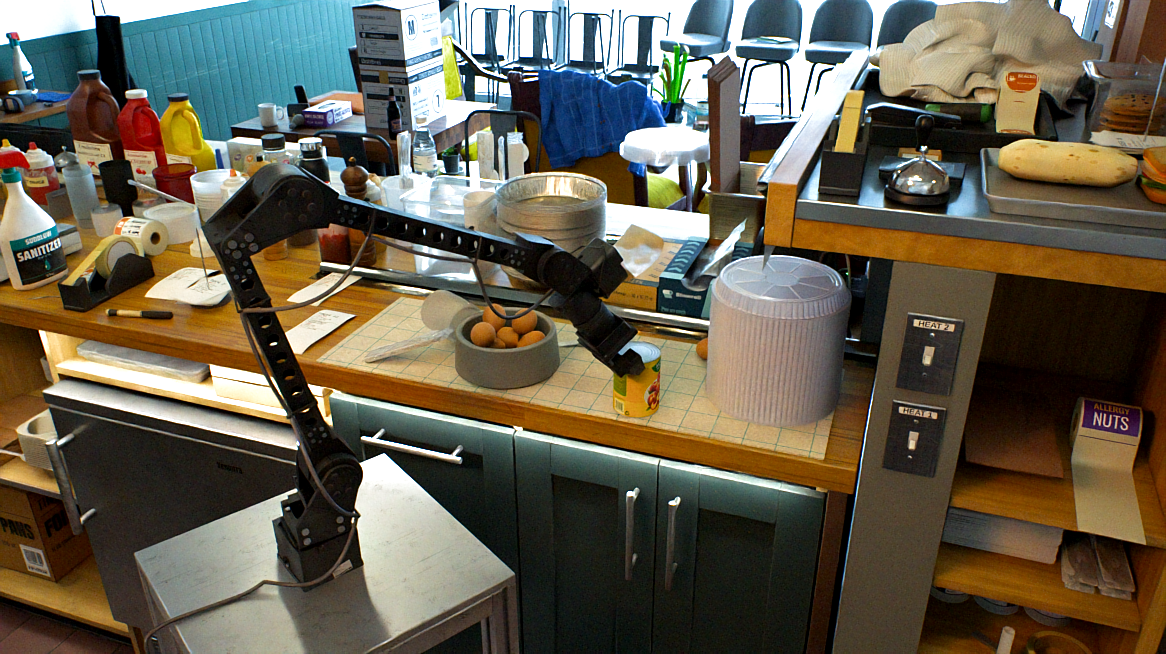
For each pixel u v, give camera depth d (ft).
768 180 4.169
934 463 4.282
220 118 19.084
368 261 6.759
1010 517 4.313
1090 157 4.026
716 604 5.299
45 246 6.421
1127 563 4.571
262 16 19.796
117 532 6.855
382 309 6.117
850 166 3.985
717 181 6.785
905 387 4.172
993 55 5.521
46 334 6.447
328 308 6.133
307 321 5.900
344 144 12.986
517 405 5.026
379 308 6.131
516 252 4.238
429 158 8.210
